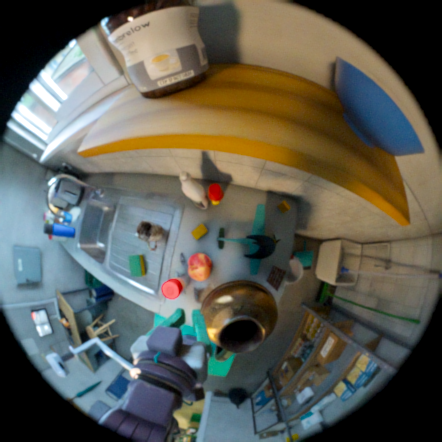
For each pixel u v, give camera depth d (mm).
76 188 542
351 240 863
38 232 483
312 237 1212
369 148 60
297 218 747
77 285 1041
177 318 181
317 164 65
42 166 402
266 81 79
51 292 555
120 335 1209
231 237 494
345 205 383
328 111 69
